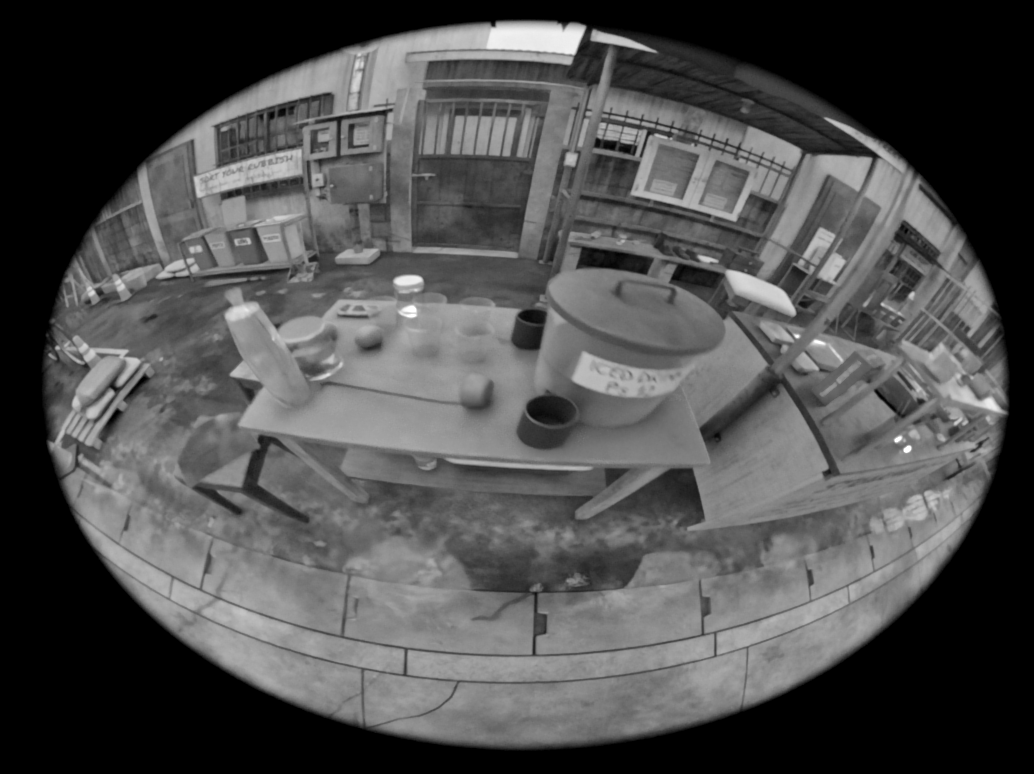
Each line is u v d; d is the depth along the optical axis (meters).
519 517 1.138
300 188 2.060
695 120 1.830
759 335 0.866
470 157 2.086
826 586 0.849
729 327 0.980
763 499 0.702
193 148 1.263
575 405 0.543
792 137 1.335
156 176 1.326
